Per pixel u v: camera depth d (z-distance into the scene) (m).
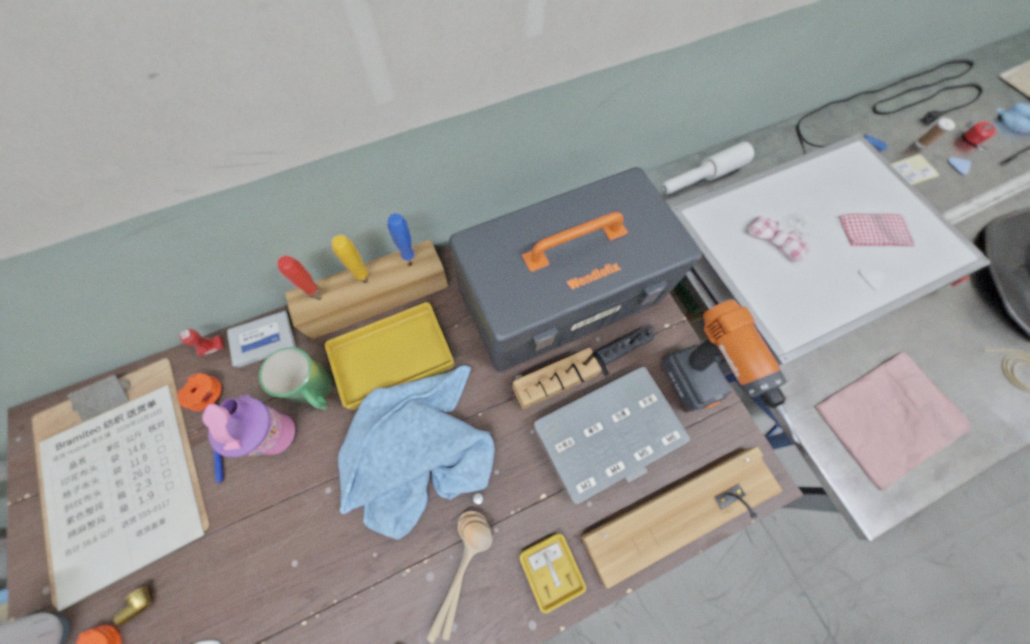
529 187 0.773
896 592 1.261
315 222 0.621
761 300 0.723
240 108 0.434
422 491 0.610
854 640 1.214
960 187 0.892
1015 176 0.905
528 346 0.643
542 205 0.645
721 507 0.627
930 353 0.747
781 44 0.720
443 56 0.478
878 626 1.228
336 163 0.544
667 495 0.628
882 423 0.694
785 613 1.237
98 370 0.708
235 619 0.583
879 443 0.681
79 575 0.595
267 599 0.593
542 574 0.605
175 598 0.592
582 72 0.586
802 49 0.758
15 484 0.645
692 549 0.624
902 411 0.702
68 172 0.417
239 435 0.572
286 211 0.579
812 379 0.726
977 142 0.931
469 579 0.605
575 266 0.605
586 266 0.605
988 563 1.294
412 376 0.714
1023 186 0.889
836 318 0.712
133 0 0.328
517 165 0.703
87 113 0.381
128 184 0.453
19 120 0.364
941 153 0.927
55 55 0.337
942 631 1.225
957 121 0.965
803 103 0.937
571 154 0.740
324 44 0.414
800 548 1.303
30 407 0.690
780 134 0.942
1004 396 0.719
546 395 0.627
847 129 0.951
